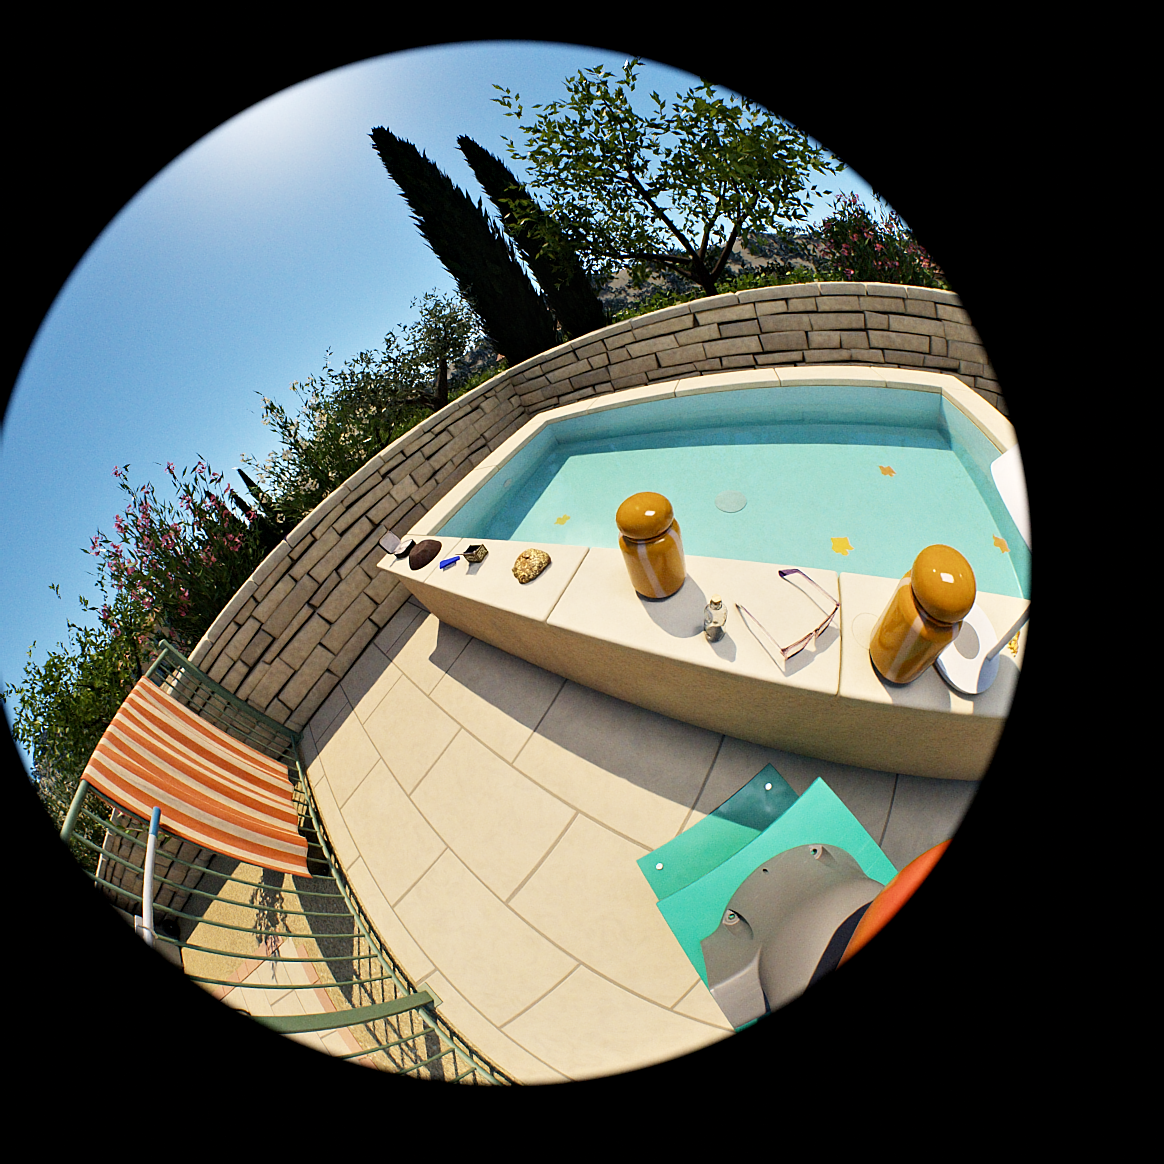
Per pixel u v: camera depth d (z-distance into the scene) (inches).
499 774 35.33
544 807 29.12
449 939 17.28
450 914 20.44
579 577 27.40
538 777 32.68
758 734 19.95
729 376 44.08
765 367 48.64
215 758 28.36
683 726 28.44
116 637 96.79
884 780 8.32
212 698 46.19
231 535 99.68
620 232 124.36
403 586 84.07
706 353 57.15
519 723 40.41
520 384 103.33
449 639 62.68
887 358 20.48
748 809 17.11
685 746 26.58
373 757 47.00
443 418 85.81
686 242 81.73
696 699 22.33
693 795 21.96
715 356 56.12
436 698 51.86
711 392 45.76
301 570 63.32
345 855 31.30
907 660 5.32
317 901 23.72
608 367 78.97
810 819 7.16
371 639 80.48
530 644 38.53
